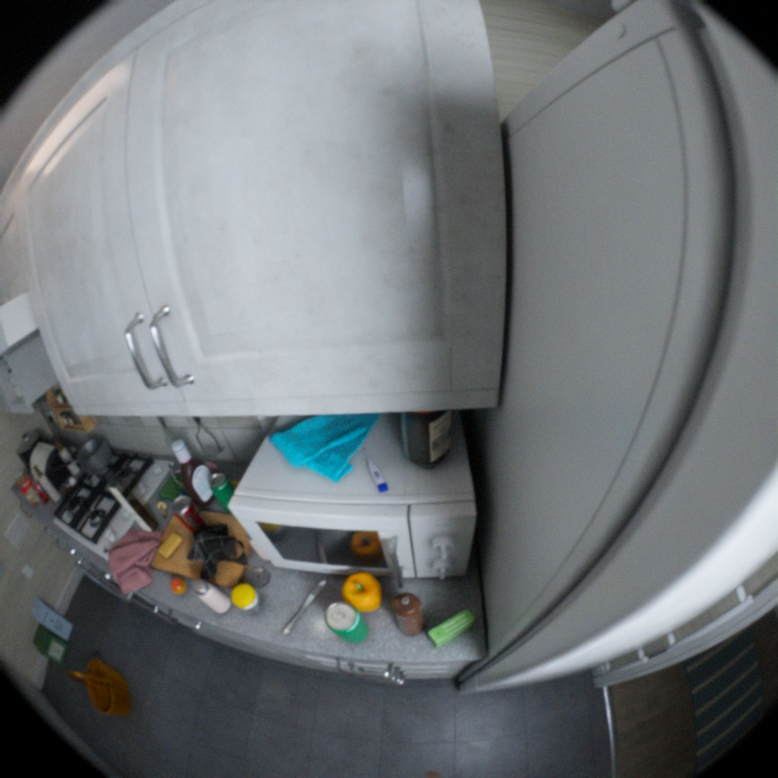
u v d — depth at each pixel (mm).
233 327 384
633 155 89
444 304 365
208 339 397
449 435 549
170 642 900
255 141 251
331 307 368
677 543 85
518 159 242
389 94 226
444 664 531
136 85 149
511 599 344
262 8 123
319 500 499
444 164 271
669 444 110
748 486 52
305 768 454
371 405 447
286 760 475
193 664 830
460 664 535
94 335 389
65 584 835
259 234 317
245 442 930
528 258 277
